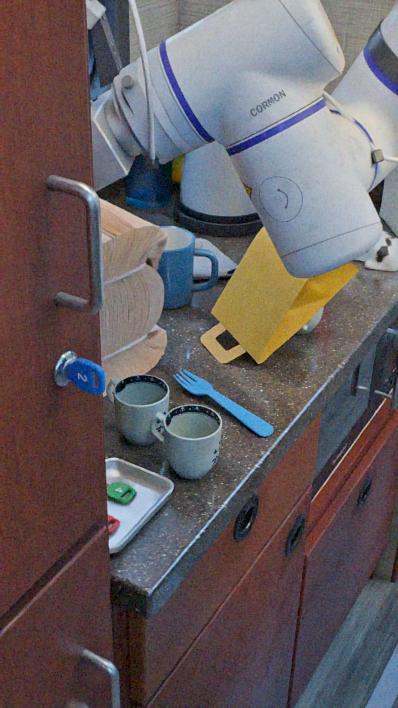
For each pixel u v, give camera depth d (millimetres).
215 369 1190
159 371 1182
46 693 787
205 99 795
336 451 1537
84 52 572
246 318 1212
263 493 1148
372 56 870
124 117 816
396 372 1601
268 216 836
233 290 1241
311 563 1471
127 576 883
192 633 1070
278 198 816
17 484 651
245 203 1512
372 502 1750
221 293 1361
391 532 2038
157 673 1008
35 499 678
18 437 634
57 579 745
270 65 777
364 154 854
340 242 819
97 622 834
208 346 1228
